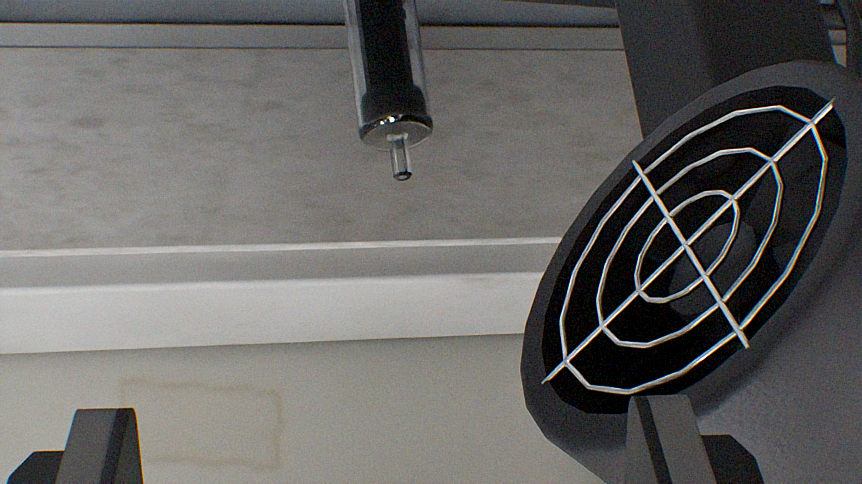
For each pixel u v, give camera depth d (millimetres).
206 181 489
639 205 281
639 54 329
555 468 533
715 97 270
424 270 496
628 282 283
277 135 501
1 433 499
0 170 476
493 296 513
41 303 474
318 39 522
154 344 512
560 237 507
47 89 491
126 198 481
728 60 301
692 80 304
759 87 262
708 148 276
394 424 527
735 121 271
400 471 521
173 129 494
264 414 519
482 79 526
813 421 225
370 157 505
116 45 506
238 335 515
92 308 481
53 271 470
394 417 528
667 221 259
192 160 491
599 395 270
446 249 500
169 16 512
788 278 227
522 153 517
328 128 506
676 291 257
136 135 491
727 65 301
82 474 190
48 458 200
